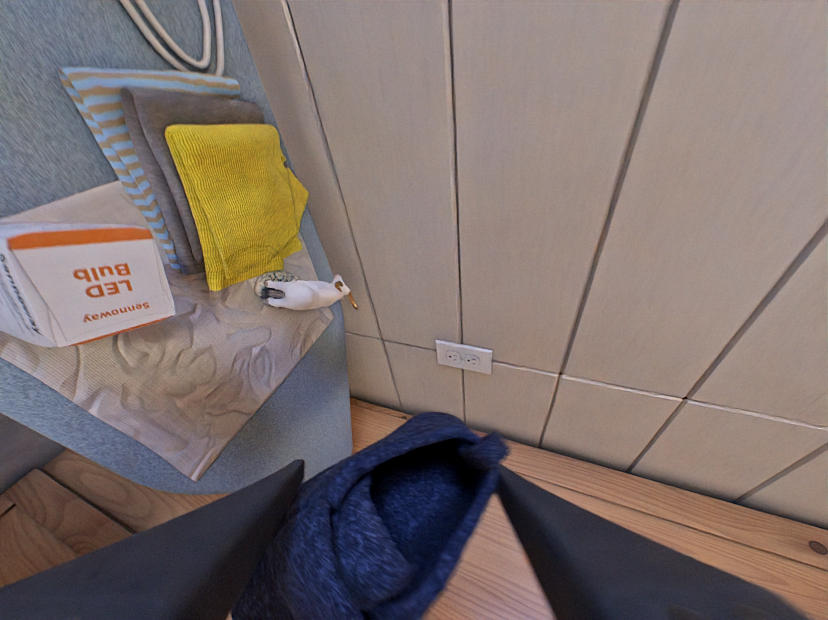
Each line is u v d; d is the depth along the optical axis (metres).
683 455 0.561
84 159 0.231
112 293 0.169
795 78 0.237
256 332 0.400
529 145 0.331
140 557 0.058
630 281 0.387
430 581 0.090
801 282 0.322
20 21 0.195
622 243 0.361
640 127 0.288
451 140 0.358
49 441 0.850
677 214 0.322
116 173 0.246
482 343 0.561
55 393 0.235
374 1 0.299
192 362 0.328
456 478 0.147
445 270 0.481
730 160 0.281
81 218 0.233
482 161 0.359
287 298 0.368
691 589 0.054
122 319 0.175
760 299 0.346
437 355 0.624
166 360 0.304
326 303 0.415
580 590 0.058
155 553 0.059
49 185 0.217
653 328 0.417
